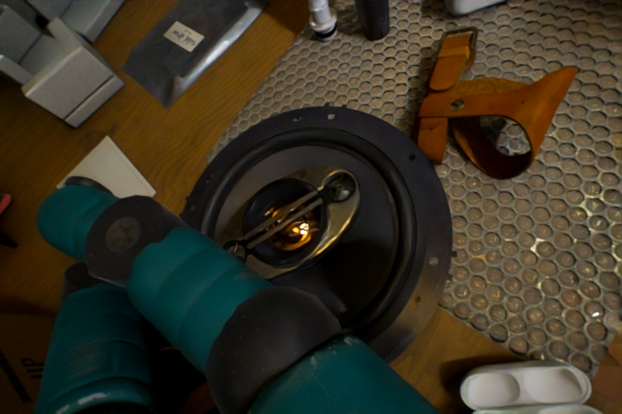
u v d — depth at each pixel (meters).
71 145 0.375
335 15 0.307
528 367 0.184
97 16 0.421
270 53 0.342
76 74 0.347
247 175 0.230
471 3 0.277
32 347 0.248
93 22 0.419
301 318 0.052
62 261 0.322
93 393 0.052
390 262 0.185
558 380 0.191
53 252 0.329
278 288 0.058
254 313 0.052
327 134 0.216
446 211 0.187
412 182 0.194
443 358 0.214
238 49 0.356
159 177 0.325
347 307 0.186
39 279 0.322
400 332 0.173
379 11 0.281
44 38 0.432
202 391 0.246
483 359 0.208
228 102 0.334
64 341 0.063
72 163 0.364
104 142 0.360
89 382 0.054
